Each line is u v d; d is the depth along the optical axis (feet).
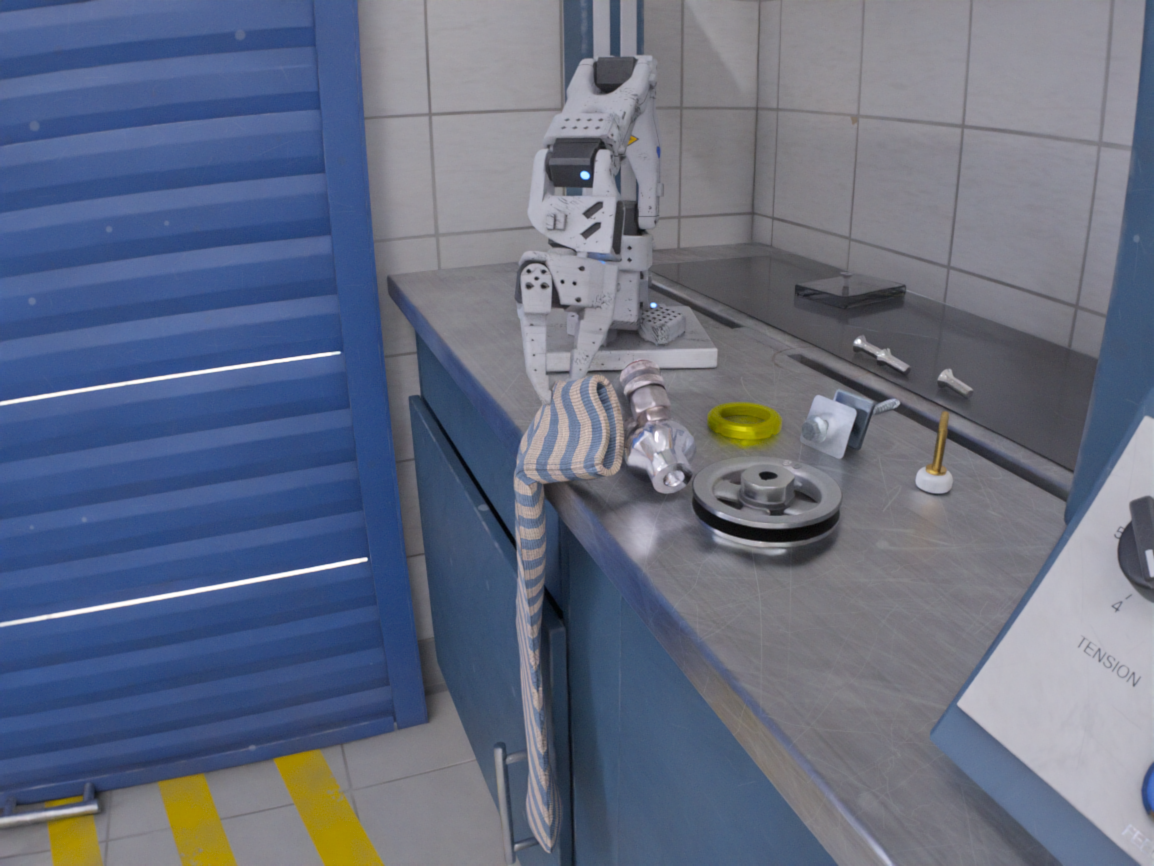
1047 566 1.015
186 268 3.436
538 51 3.836
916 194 3.393
